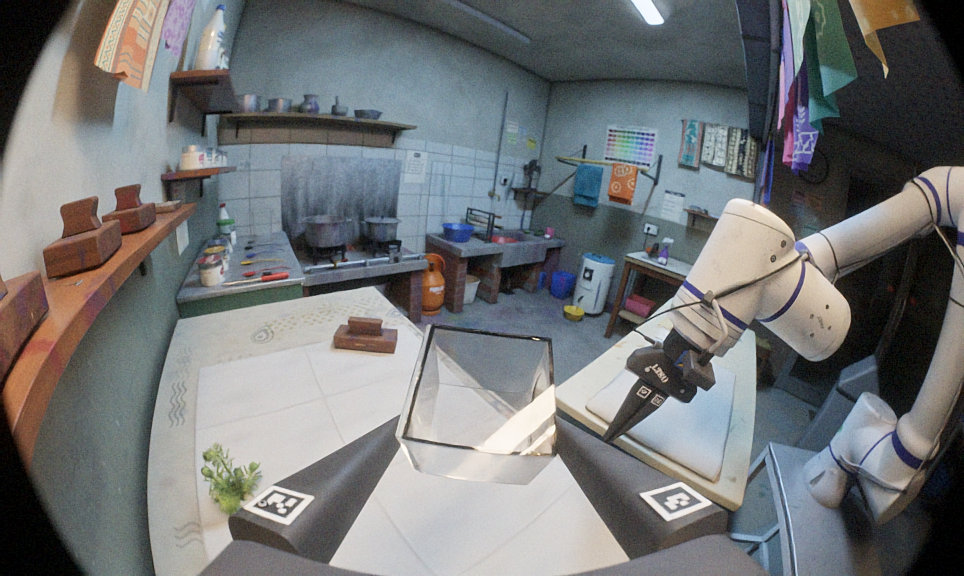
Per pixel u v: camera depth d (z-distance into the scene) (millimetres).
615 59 2189
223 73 481
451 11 1751
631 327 2900
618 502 67
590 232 3254
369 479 89
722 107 1958
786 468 460
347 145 2028
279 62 1396
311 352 605
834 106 241
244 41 1136
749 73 940
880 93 468
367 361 623
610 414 488
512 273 3635
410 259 2208
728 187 2102
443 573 242
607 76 2656
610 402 508
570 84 3069
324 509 56
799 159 473
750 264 238
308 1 1290
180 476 214
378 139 2185
